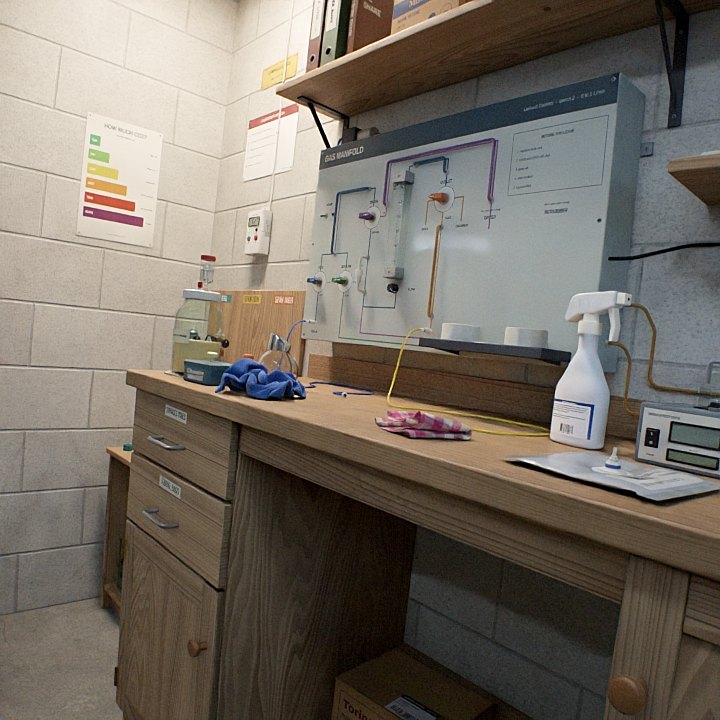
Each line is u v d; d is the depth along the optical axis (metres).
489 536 0.620
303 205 1.739
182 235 2.079
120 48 1.852
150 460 1.253
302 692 1.161
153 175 1.979
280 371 1.075
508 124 1.082
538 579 1.116
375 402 1.157
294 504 1.096
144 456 1.283
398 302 1.277
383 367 1.435
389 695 1.107
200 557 1.050
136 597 1.275
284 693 1.129
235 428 0.993
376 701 1.084
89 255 1.869
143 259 1.992
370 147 1.366
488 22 1.052
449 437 0.761
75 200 1.819
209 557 1.025
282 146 1.834
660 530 0.456
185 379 1.180
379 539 1.267
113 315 1.944
